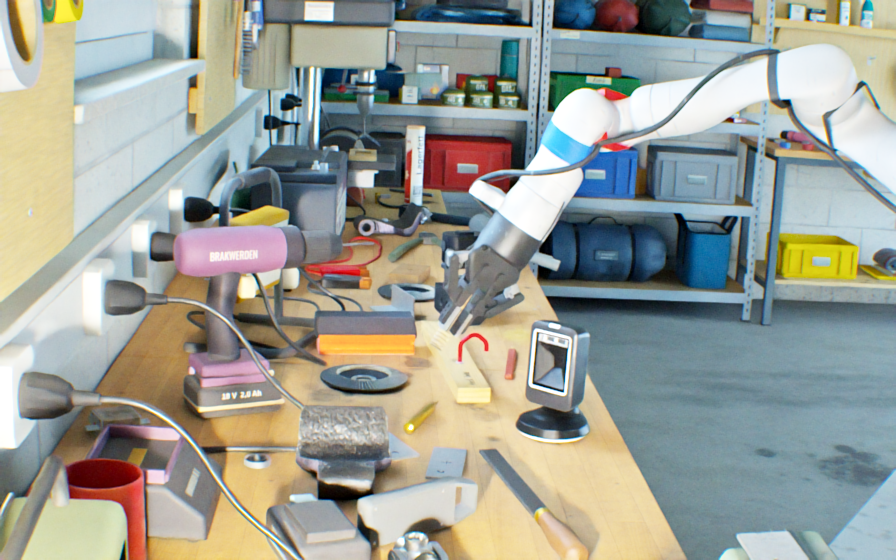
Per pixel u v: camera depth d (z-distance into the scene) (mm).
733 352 5544
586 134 1637
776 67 1531
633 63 6316
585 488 1440
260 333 2021
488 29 5731
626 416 4606
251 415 1629
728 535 3568
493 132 6357
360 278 2366
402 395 1747
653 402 4785
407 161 3935
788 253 6086
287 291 2306
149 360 1840
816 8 6278
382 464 1445
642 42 5781
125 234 1673
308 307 2203
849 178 6508
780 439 4414
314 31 3195
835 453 4284
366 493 1360
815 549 959
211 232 1574
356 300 2271
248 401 1621
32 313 1207
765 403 4827
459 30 5725
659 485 3942
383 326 1930
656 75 6335
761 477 4037
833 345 5742
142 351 1883
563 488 1437
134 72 1973
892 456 4266
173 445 1331
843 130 1536
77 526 895
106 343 1781
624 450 1570
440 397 1747
